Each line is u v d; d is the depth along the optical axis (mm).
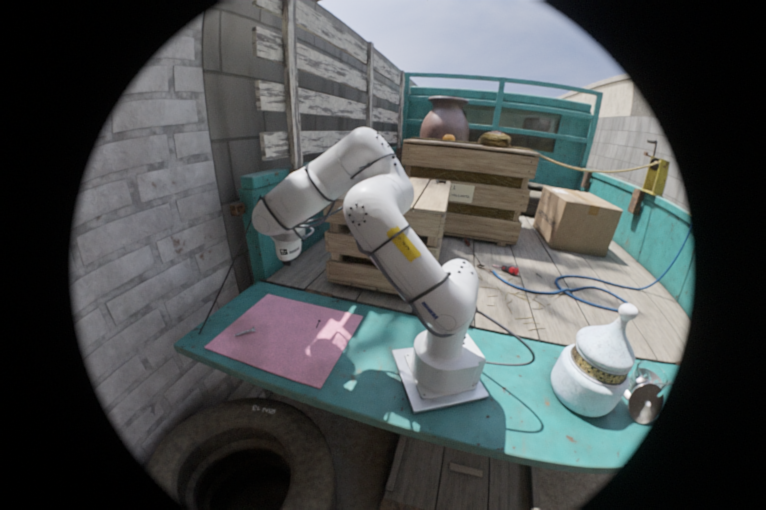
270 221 500
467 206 1323
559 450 458
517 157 1159
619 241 1496
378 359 656
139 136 585
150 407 728
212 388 989
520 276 1086
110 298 591
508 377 621
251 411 833
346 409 534
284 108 855
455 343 524
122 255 609
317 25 914
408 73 2240
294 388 568
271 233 524
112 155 526
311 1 1067
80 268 500
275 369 606
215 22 672
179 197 744
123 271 615
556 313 858
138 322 674
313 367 619
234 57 794
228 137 864
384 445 1215
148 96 572
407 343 711
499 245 1355
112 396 596
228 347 653
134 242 637
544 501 971
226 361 617
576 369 520
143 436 697
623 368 457
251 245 907
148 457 707
